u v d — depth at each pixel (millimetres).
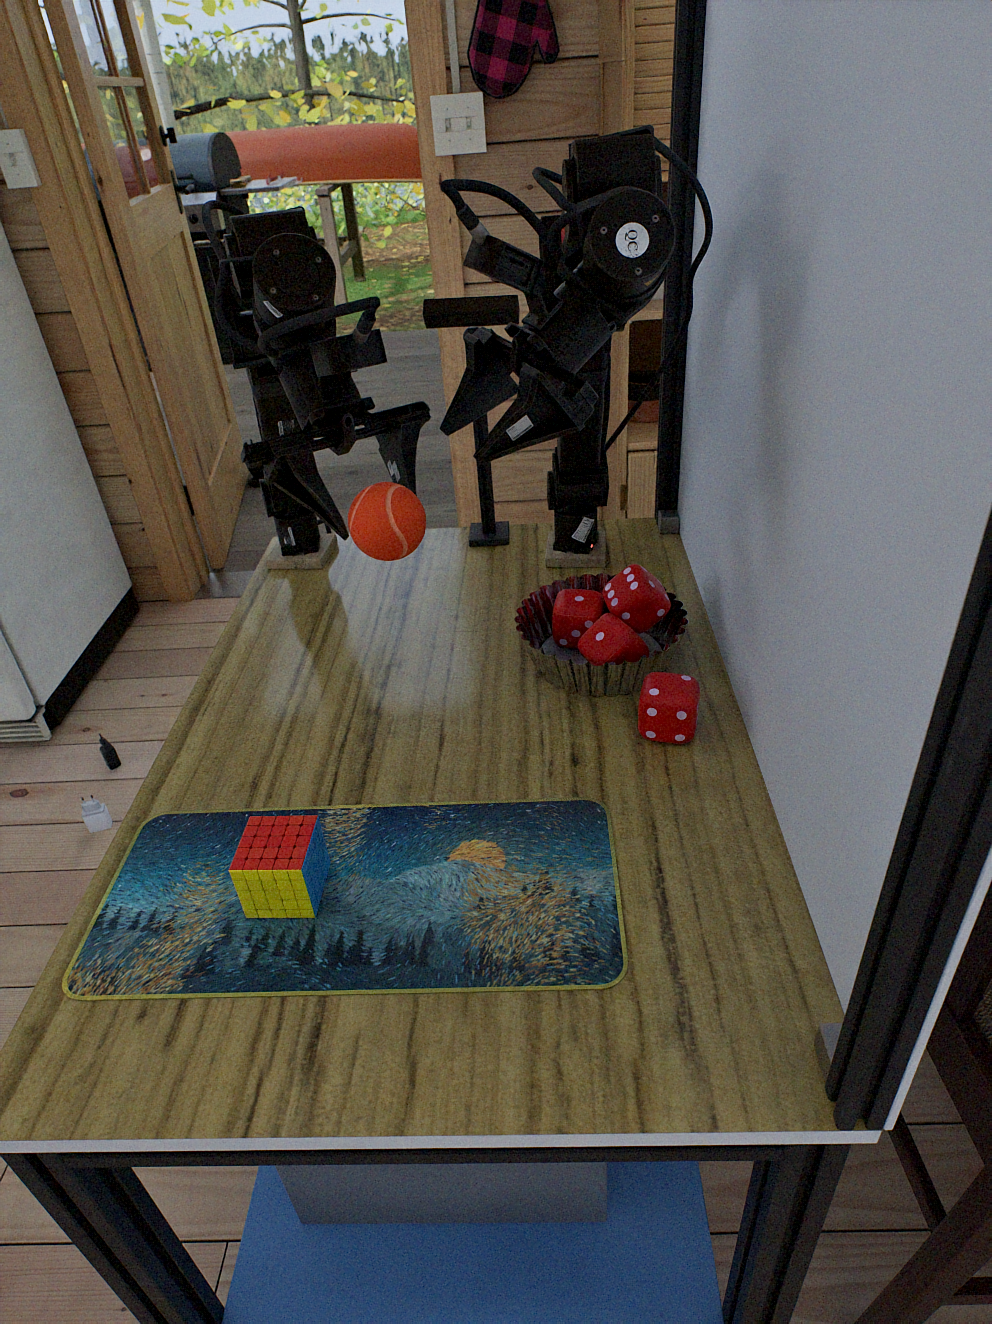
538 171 702
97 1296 1111
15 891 1696
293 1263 922
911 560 472
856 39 517
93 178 4237
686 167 744
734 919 691
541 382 616
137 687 2257
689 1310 864
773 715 775
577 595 1008
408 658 1033
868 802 551
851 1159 1186
